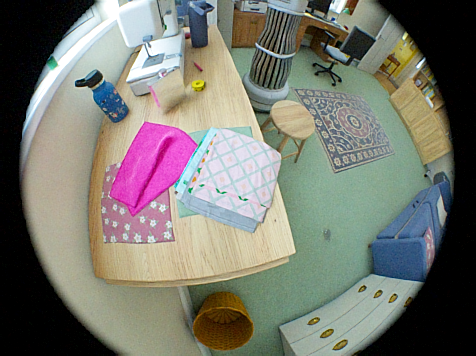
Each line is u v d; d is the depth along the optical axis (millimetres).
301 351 376
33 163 110
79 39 224
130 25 191
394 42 1332
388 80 2666
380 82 2344
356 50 1103
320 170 1188
